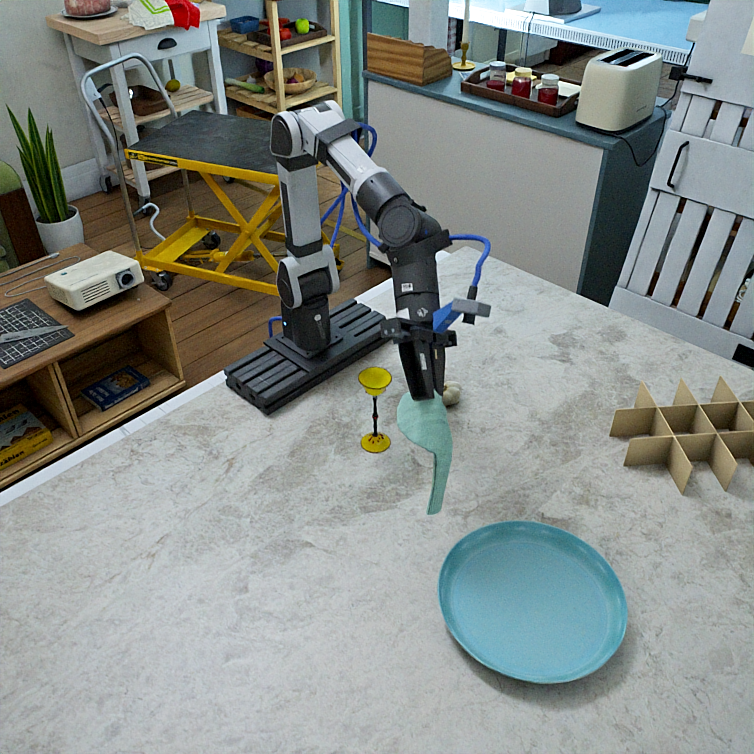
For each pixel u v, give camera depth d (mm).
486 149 2560
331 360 1316
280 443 1213
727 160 1957
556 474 1154
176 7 3302
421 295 916
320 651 923
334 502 1113
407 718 857
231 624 954
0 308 2326
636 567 1017
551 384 1324
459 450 1197
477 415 1262
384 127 2850
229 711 865
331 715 860
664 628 944
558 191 2436
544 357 1386
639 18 3151
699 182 2020
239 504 1112
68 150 3761
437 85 2644
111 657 920
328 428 1240
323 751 829
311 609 970
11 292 2398
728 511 1093
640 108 2275
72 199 3867
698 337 2139
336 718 858
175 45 3377
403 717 858
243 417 1263
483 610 959
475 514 1093
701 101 1969
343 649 925
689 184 2039
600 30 3010
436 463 941
